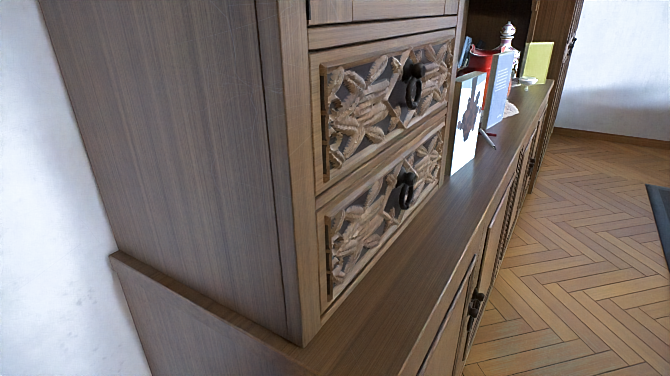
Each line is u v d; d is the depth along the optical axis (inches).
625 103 106.58
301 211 12.66
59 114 17.83
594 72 107.73
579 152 103.75
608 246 63.43
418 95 18.40
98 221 20.55
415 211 24.16
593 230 67.99
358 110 14.30
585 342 45.50
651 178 87.75
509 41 61.70
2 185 16.54
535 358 43.57
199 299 17.73
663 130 104.27
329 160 13.51
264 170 12.26
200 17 11.21
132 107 15.05
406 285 18.41
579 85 110.85
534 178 76.27
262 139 11.76
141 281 19.78
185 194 15.38
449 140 29.01
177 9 11.60
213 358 18.96
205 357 19.45
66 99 17.95
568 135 116.71
